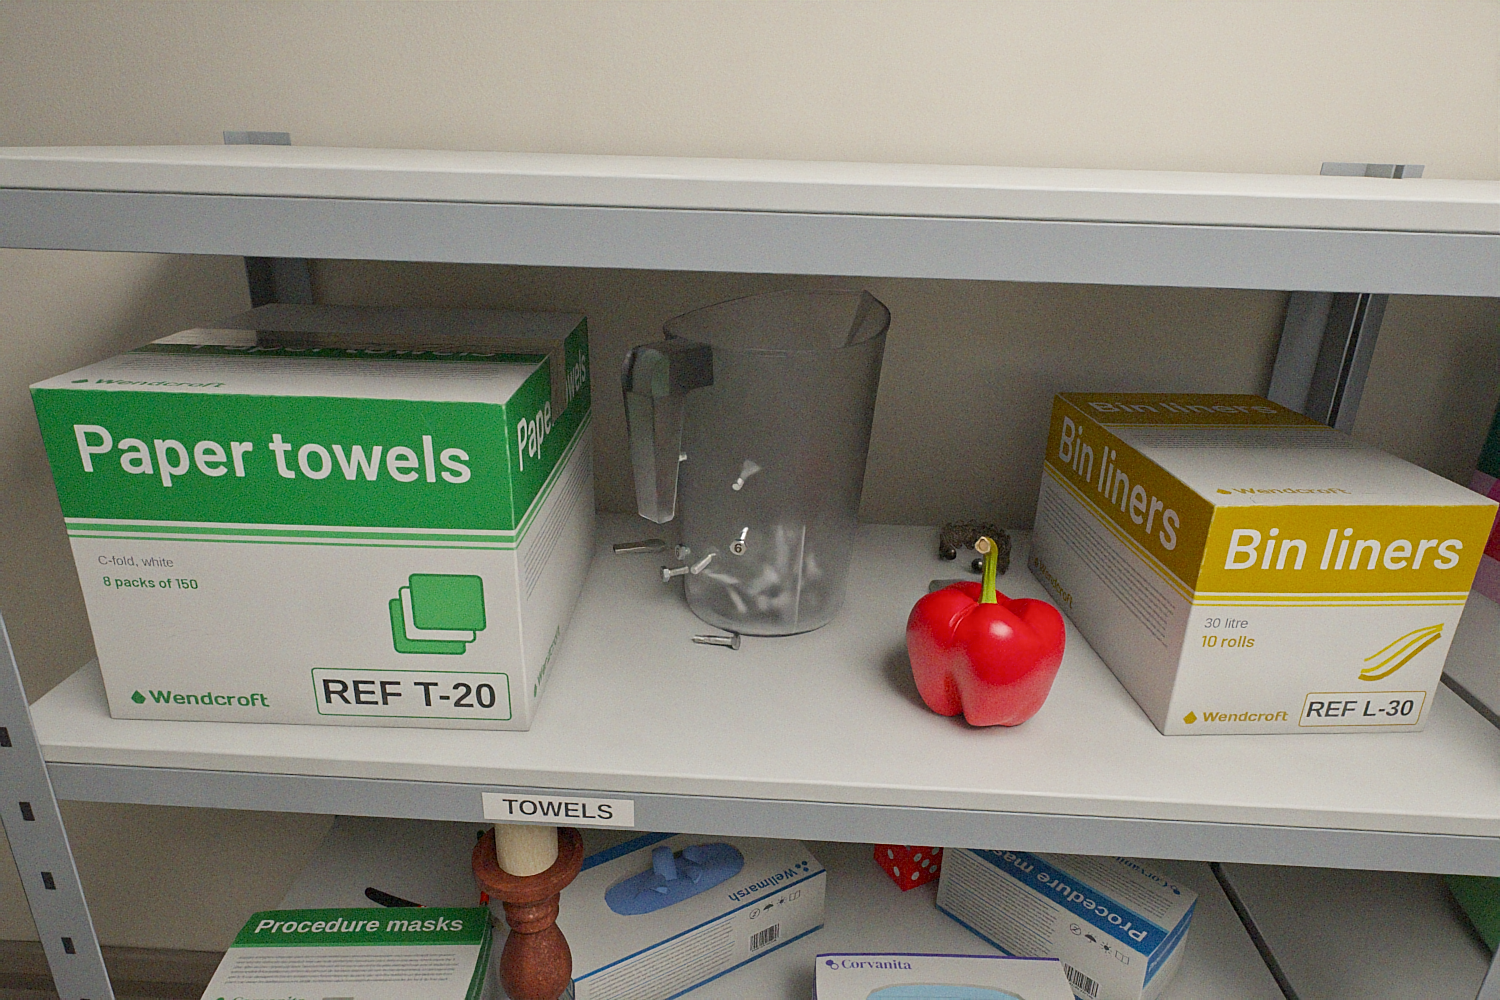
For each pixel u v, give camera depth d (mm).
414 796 531
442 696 542
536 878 601
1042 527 751
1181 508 543
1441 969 832
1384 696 562
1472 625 707
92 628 529
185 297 836
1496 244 398
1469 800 514
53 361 864
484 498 497
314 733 544
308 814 1042
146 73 770
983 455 855
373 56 757
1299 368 797
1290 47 724
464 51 753
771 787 517
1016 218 404
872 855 946
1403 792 519
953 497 871
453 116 771
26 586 952
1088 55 733
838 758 535
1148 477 580
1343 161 752
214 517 502
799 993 791
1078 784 518
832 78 747
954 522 880
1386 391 817
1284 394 805
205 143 788
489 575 513
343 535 505
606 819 530
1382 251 401
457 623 524
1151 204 399
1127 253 406
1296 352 792
